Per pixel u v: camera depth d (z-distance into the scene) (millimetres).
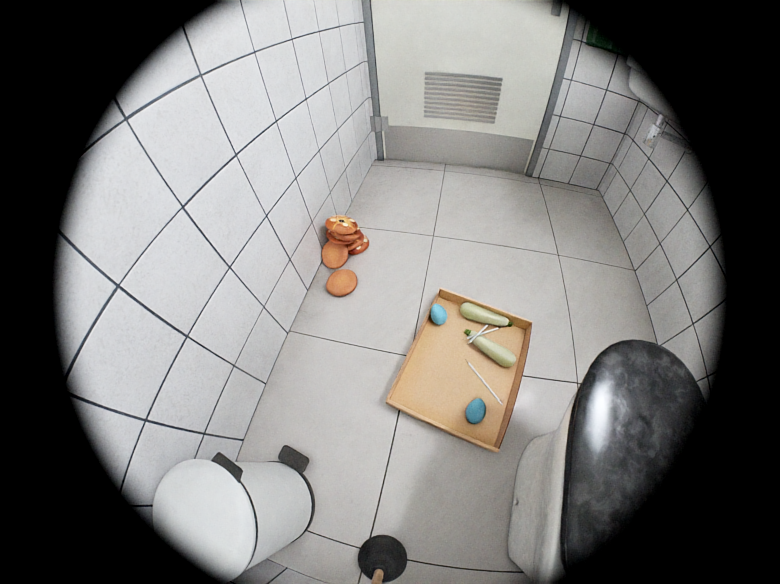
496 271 1060
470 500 616
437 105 1261
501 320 882
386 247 1171
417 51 1047
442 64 1076
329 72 858
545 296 976
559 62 902
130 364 368
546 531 313
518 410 747
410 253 1142
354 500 634
